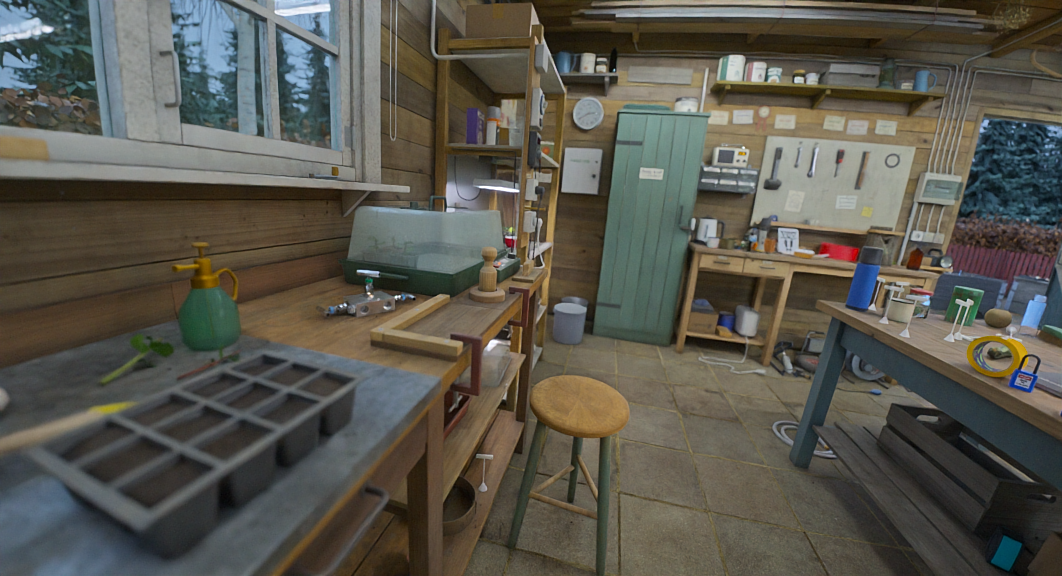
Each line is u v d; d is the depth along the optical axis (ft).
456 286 3.091
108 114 1.829
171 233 2.116
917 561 3.647
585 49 9.662
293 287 3.010
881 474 3.989
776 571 3.567
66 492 0.902
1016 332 3.976
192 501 0.798
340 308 2.435
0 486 0.880
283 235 2.921
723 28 7.629
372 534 3.176
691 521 4.176
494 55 4.477
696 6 7.251
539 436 3.404
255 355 1.438
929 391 3.223
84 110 5.615
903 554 3.736
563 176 10.135
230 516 0.909
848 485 4.835
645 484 4.735
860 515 4.306
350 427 1.319
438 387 1.713
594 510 4.270
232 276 1.987
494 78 6.299
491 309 2.730
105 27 1.710
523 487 3.537
